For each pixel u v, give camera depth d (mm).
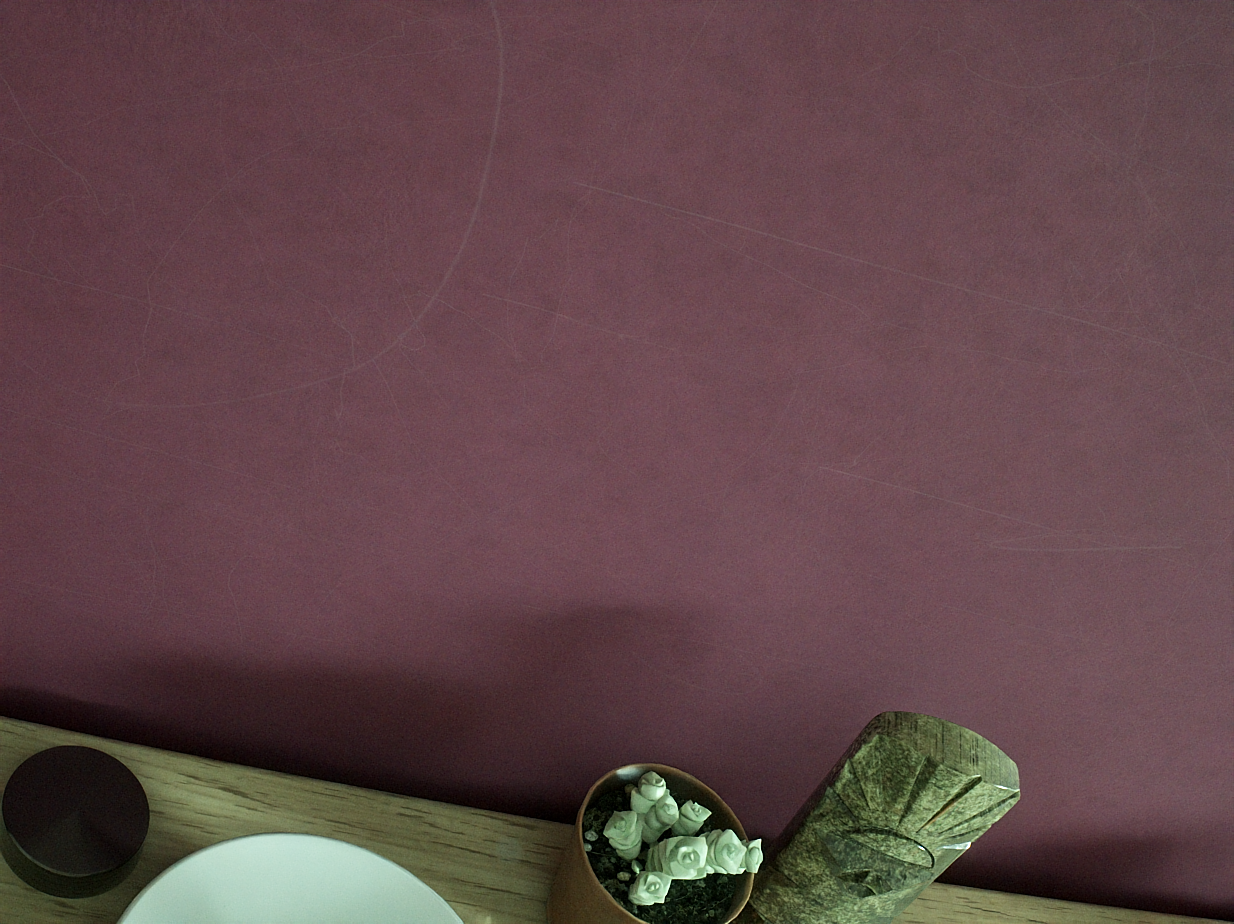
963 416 384
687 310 353
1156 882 581
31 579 408
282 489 388
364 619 428
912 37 303
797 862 443
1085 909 547
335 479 386
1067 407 384
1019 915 532
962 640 453
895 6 298
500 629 435
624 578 422
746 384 371
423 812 462
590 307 351
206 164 315
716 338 360
